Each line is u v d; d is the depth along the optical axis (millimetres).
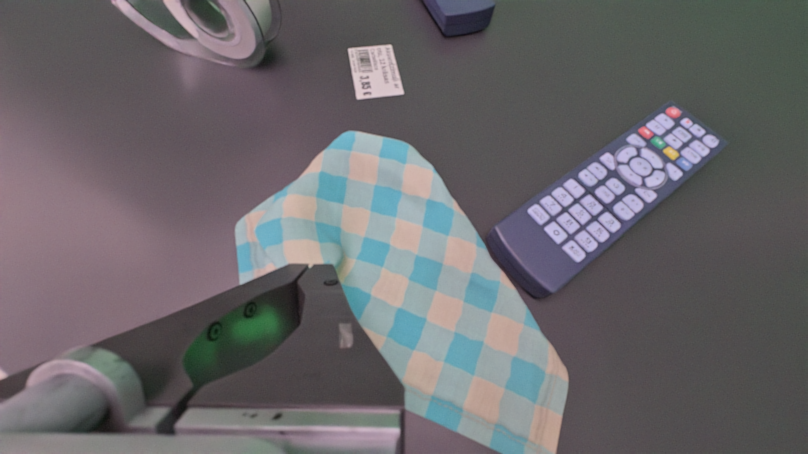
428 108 233
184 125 216
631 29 285
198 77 235
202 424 53
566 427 152
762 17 303
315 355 70
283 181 201
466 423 149
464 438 148
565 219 174
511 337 161
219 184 198
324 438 52
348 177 182
